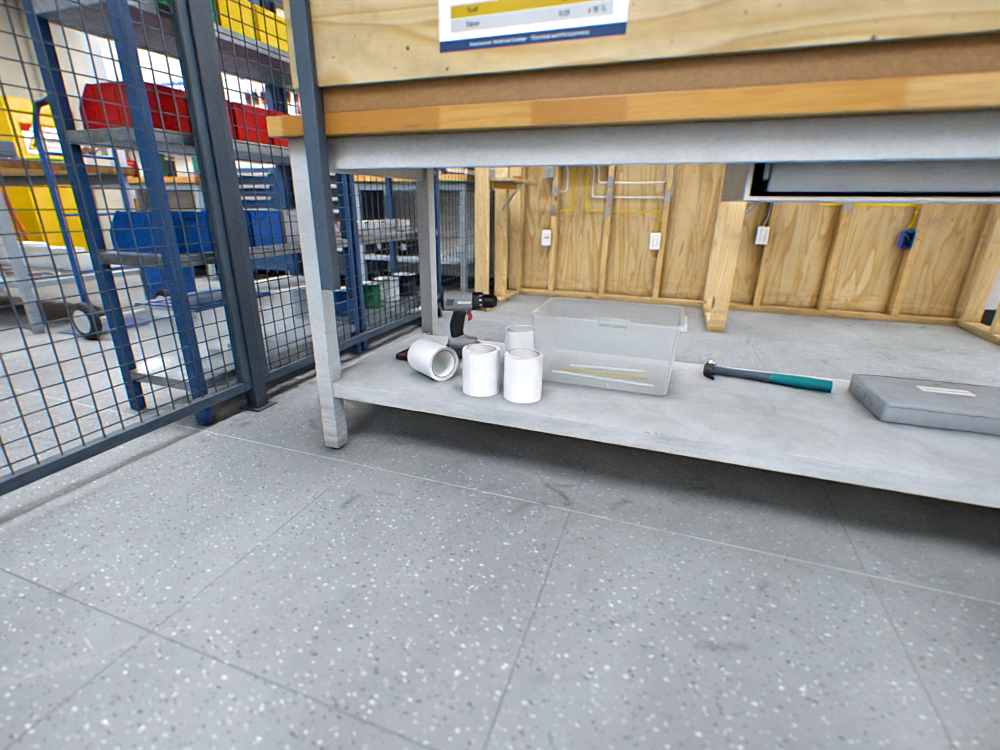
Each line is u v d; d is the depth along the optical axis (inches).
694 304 140.24
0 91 195.79
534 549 41.44
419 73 38.77
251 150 65.26
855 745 26.61
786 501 48.50
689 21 31.74
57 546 41.25
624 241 144.70
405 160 43.59
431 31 37.45
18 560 39.61
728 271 107.92
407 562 39.80
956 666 31.25
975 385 49.92
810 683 30.04
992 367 89.78
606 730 27.25
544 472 53.31
